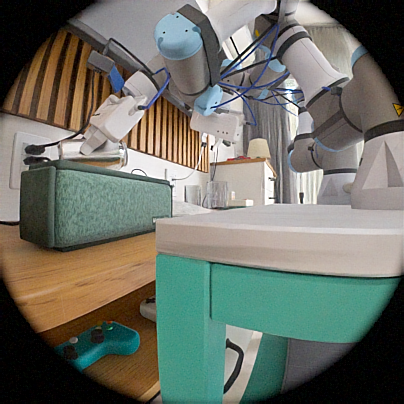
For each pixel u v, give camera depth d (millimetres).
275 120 1876
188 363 78
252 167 1123
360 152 1626
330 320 57
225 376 350
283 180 1880
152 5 462
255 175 1113
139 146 648
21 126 349
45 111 374
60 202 140
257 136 1937
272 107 1912
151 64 338
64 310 87
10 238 178
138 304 378
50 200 133
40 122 383
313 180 1759
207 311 76
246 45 1688
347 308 55
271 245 66
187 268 80
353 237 55
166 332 83
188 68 253
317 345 272
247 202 873
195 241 79
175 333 81
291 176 1803
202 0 1197
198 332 76
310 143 561
